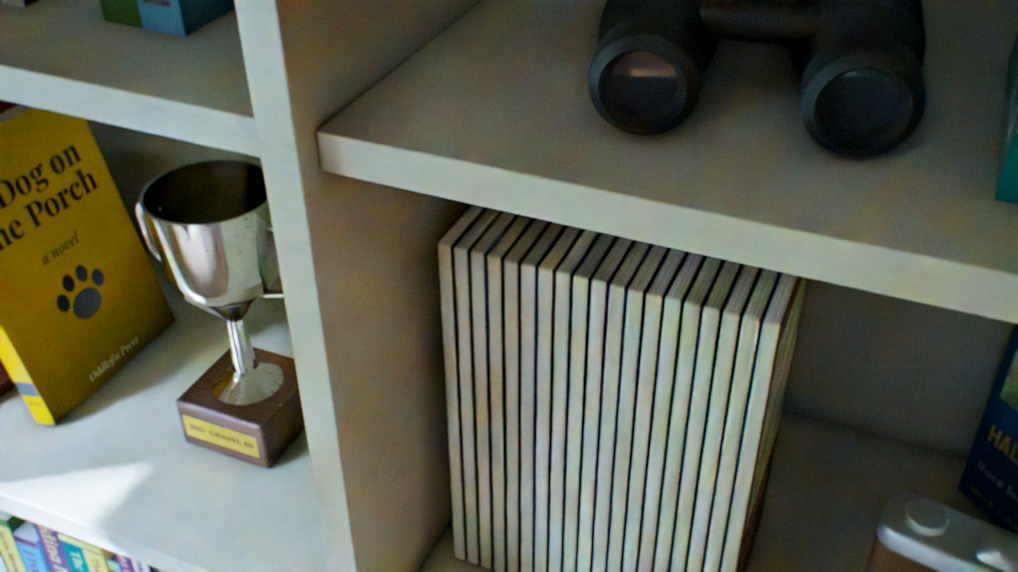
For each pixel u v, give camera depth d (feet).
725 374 1.543
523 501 1.888
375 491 1.763
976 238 1.107
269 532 2.124
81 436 2.357
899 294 1.116
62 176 2.356
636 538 1.820
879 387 2.284
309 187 1.343
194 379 2.517
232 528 2.133
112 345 2.505
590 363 1.639
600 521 1.833
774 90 1.413
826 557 2.068
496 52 1.525
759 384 1.528
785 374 1.804
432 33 1.571
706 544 1.770
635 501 1.770
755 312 1.479
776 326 1.461
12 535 2.738
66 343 2.386
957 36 1.563
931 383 2.226
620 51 1.224
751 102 1.383
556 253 1.605
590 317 1.590
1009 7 1.658
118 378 2.521
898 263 1.096
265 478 2.247
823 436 2.348
